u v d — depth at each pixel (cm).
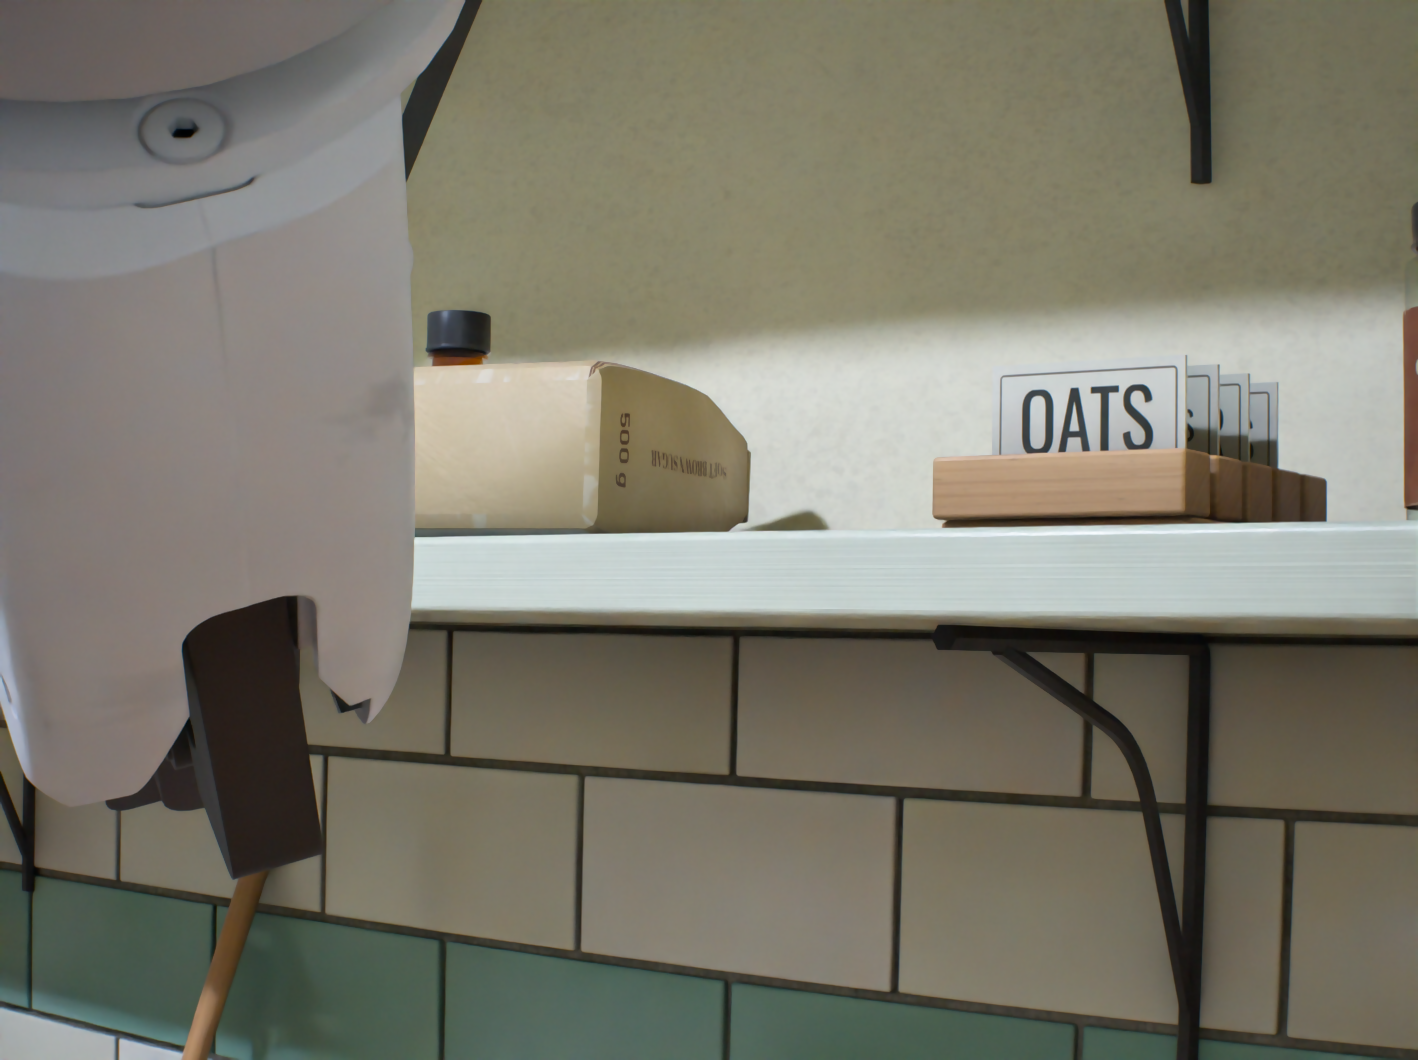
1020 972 76.1
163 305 19.2
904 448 81.0
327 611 23.9
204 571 22.3
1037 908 75.9
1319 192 71.4
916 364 80.9
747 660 84.2
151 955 105.3
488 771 92.0
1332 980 69.0
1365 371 70.1
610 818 87.9
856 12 83.3
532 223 93.0
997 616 55.2
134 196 19.1
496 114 94.7
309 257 19.7
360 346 21.0
